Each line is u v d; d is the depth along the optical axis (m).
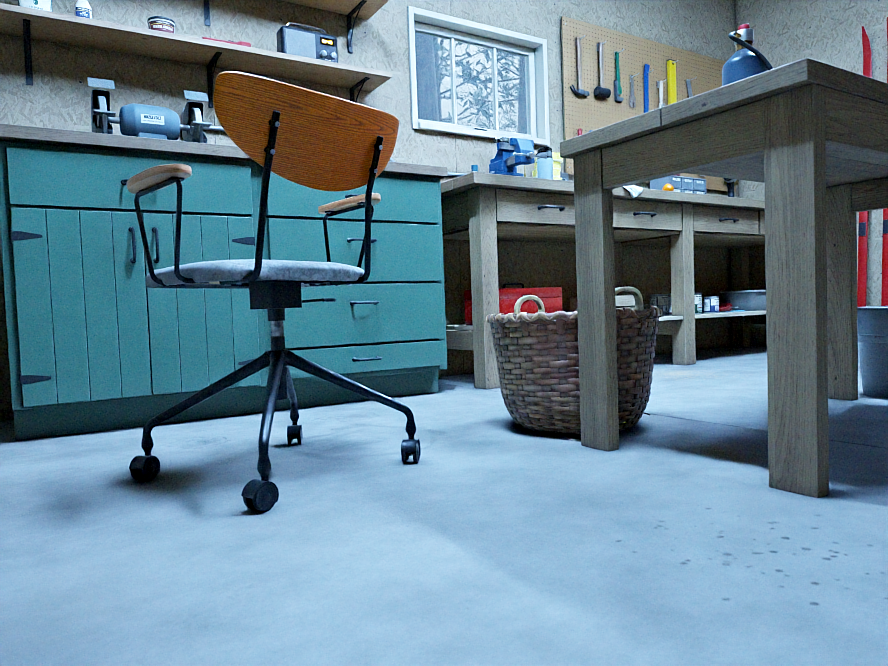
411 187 2.541
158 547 0.992
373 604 0.773
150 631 0.725
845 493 1.132
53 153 1.903
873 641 0.647
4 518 1.168
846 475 1.244
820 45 4.135
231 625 0.733
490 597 0.780
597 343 1.527
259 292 1.417
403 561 0.902
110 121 2.254
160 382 2.070
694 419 1.885
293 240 2.293
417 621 0.726
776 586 0.779
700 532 0.970
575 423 1.674
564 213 2.974
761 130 1.163
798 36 4.249
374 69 2.880
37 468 1.562
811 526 0.977
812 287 1.098
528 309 3.121
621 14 4.006
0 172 1.852
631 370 1.665
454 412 2.176
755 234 3.784
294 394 1.683
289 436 1.710
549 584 0.810
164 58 2.615
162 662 0.658
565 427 1.686
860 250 3.908
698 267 4.442
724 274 4.596
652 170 1.370
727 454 1.449
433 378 2.722
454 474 1.364
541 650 0.655
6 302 1.865
